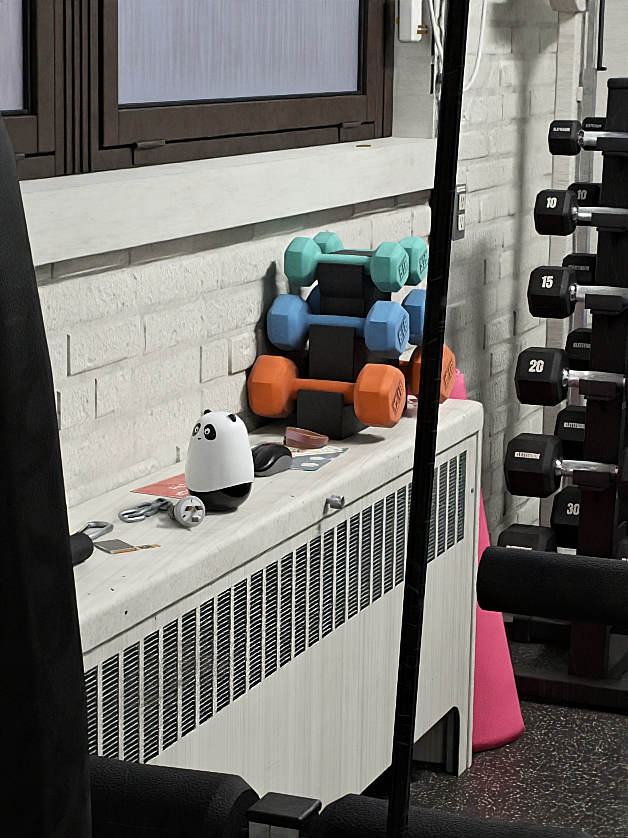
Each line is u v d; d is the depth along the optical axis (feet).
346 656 9.840
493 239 14.267
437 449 10.812
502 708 12.195
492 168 14.101
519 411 15.256
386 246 10.392
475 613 11.726
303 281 10.562
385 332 10.265
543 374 12.724
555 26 15.318
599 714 12.863
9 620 2.469
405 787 1.571
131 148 9.648
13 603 2.468
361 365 10.511
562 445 13.831
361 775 10.186
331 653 9.645
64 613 2.555
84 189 8.495
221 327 10.145
